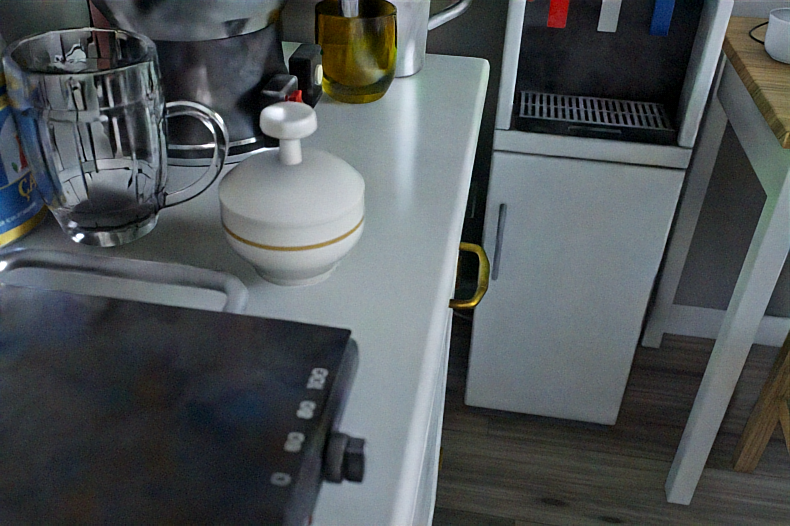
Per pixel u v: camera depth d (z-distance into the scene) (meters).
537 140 1.199
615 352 1.409
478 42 1.503
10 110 0.473
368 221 0.544
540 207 1.265
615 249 1.286
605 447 1.495
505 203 1.272
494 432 1.519
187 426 0.325
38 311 0.387
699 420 1.266
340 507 0.338
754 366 1.710
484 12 1.468
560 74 1.260
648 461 1.469
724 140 1.532
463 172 0.615
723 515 1.369
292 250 0.439
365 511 0.337
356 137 0.661
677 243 1.591
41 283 0.470
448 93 0.753
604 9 1.151
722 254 1.677
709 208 1.621
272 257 0.442
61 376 0.348
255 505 0.292
